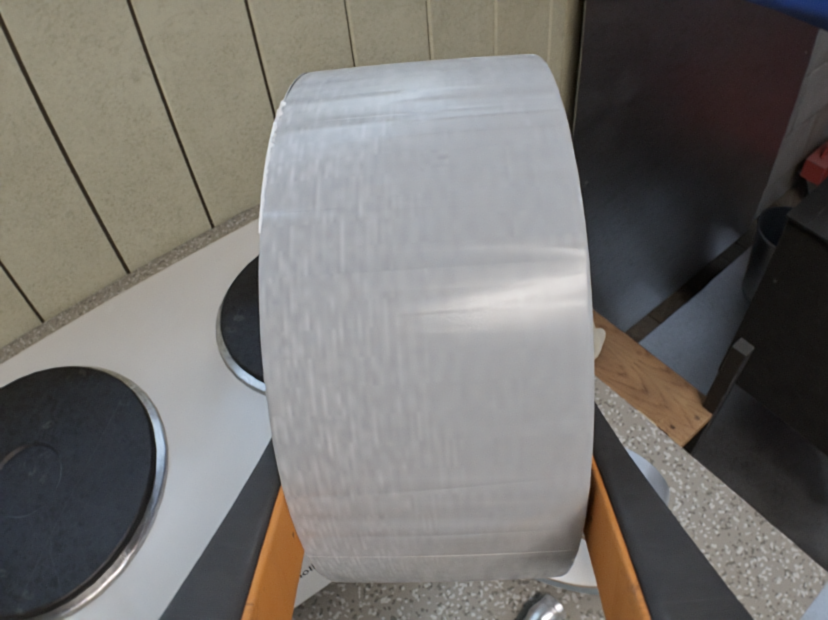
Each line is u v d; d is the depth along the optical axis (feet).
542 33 2.465
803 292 3.161
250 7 1.662
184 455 1.164
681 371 4.874
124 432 1.170
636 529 0.272
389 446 0.305
